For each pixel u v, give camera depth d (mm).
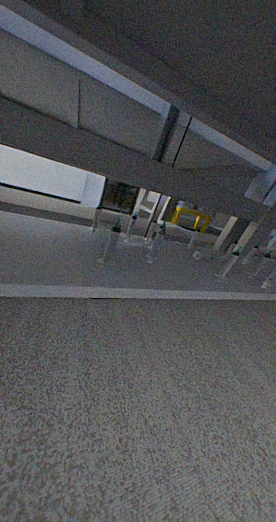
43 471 245
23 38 406
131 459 280
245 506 265
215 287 386
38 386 339
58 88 681
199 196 647
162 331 578
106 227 835
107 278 293
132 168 525
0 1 323
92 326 518
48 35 415
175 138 846
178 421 347
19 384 334
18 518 208
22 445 263
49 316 509
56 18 330
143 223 1039
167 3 288
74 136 442
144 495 249
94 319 547
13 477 234
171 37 344
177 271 417
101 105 721
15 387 328
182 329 615
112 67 413
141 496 248
